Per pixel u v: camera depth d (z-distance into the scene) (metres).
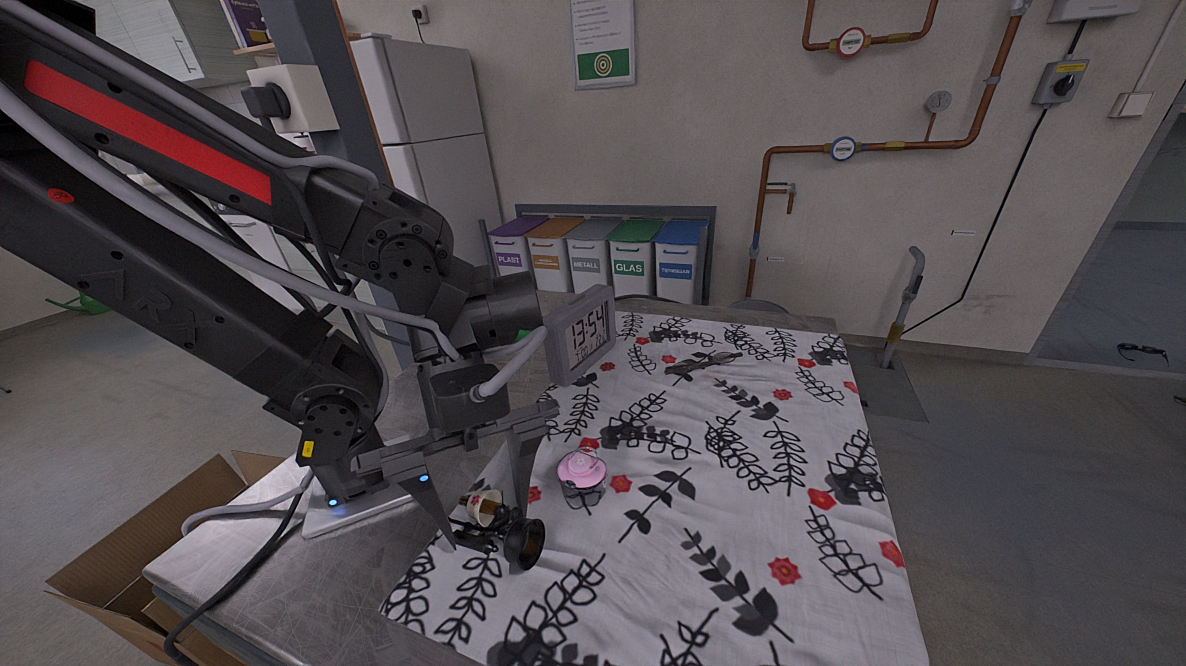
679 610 0.286
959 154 1.547
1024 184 1.524
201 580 0.330
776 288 2.056
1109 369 1.750
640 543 0.331
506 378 0.225
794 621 0.275
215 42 2.301
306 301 0.332
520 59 1.941
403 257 0.280
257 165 0.230
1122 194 1.441
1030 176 1.507
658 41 1.709
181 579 0.332
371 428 0.378
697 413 0.462
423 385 0.326
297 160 0.242
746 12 1.561
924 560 1.114
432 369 0.321
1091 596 1.009
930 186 1.628
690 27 1.646
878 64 1.502
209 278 0.279
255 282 2.703
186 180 0.236
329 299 0.225
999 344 1.823
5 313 2.856
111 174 0.164
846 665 0.252
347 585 0.318
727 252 2.053
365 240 0.275
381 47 1.524
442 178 1.900
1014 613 0.989
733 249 2.034
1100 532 1.146
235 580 0.323
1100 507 1.211
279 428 1.797
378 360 0.364
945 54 1.426
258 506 0.382
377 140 0.608
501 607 0.295
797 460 0.394
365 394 0.332
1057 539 1.137
